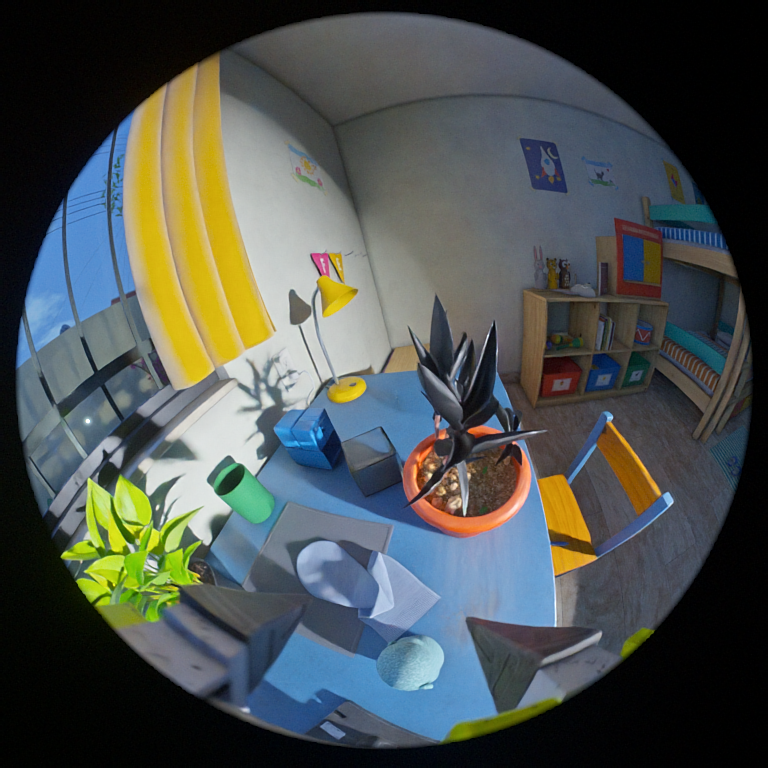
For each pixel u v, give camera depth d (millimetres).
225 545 252
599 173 488
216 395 336
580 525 358
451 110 595
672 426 535
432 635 121
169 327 199
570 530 364
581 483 697
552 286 1015
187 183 138
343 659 100
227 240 247
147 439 221
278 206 509
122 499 91
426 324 1529
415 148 843
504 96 390
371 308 1331
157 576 64
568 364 1225
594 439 407
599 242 742
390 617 150
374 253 1329
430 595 168
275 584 196
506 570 168
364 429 492
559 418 1106
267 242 491
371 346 1278
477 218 1039
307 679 67
